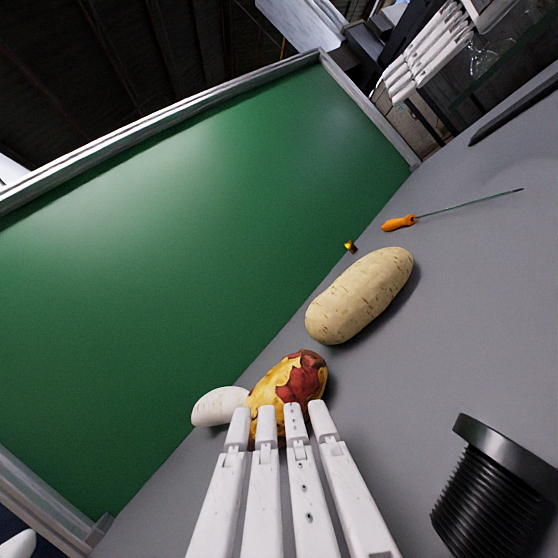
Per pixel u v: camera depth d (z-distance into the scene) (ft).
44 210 1.173
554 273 0.313
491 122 1.183
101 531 0.924
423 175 1.711
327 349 0.736
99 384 1.105
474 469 0.188
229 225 1.519
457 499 0.184
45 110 6.476
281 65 1.887
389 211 1.682
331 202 1.853
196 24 9.104
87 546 0.894
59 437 1.007
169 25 8.222
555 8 2.422
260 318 1.461
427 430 0.293
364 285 0.579
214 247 1.455
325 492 0.336
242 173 1.634
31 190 1.132
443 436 0.272
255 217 1.594
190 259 1.390
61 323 1.102
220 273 1.434
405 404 0.352
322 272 1.683
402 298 0.610
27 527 1.107
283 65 1.895
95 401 1.085
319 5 5.994
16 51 5.201
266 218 1.621
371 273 0.587
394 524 0.239
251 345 1.407
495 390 0.264
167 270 1.332
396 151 2.317
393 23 6.164
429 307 0.489
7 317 1.031
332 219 1.819
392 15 6.254
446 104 5.400
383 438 0.335
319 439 0.281
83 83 6.945
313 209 1.776
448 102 5.339
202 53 10.510
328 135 2.017
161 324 1.263
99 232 1.246
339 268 1.538
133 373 1.167
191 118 1.590
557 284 0.298
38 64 5.710
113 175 1.332
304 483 0.205
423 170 1.883
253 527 0.166
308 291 1.613
